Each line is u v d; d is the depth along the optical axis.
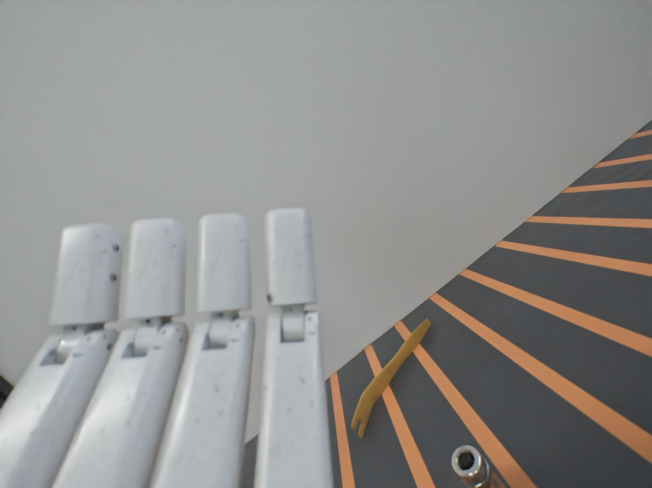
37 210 0.427
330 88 0.432
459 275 0.474
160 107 0.421
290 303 0.079
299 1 0.416
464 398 0.282
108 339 0.081
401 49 0.432
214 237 0.083
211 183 0.438
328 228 0.457
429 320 0.427
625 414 0.191
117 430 0.061
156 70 0.415
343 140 0.442
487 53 0.440
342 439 0.347
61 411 0.065
